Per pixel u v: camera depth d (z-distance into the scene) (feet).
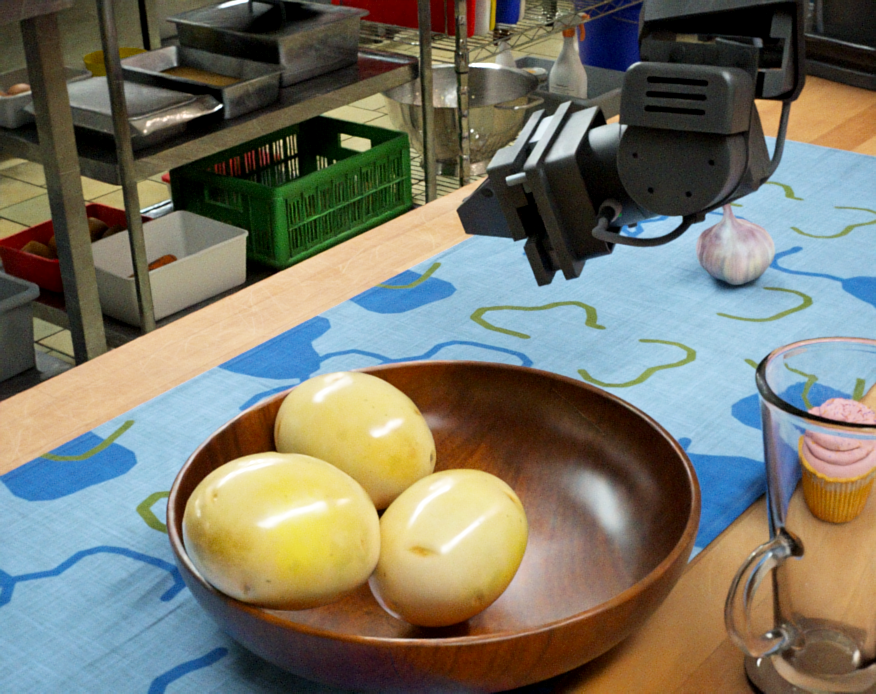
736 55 2.360
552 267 2.594
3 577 2.353
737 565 2.326
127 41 13.866
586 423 2.467
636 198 2.330
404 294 3.332
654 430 2.330
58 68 6.926
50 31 6.836
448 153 10.718
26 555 2.409
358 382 2.363
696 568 2.323
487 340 3.096
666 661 2.114
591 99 11.301
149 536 2.449
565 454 2.476
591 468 2.435
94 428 2.799
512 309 3.237
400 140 9.401
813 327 3.102
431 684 1.874
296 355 3.061
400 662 1.845
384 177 9.742
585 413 2.468
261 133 8.263
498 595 2.049
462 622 2.147
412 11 10.062
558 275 3.402
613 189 2.525
